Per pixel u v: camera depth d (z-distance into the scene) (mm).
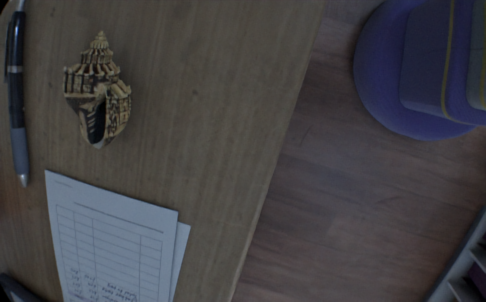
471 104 491
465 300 878
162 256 161
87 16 126
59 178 157
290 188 1099
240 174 138
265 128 129
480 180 961
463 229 1032
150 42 125
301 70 119
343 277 1190
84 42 130
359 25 880
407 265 1123
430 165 980
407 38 698
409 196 1030
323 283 1217
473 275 934
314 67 947
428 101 594
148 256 163
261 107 126
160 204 152
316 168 1056
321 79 955
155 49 126
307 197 1099
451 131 765
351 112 972
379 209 1066
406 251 1103
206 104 130
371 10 859
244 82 124
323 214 1111
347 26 888
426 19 587
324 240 1147
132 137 142
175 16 120
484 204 985
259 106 126
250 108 127
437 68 545
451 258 1078
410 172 1001
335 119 989
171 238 155
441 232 1052
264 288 1277
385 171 1016
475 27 438
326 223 1121
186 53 124
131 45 127
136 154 144
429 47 578
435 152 962
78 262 177
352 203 1076
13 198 174
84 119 119
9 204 177
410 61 681
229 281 161
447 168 972
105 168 151
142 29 124
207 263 159
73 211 163
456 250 1064
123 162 147
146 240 159
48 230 176
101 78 108
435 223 1045
